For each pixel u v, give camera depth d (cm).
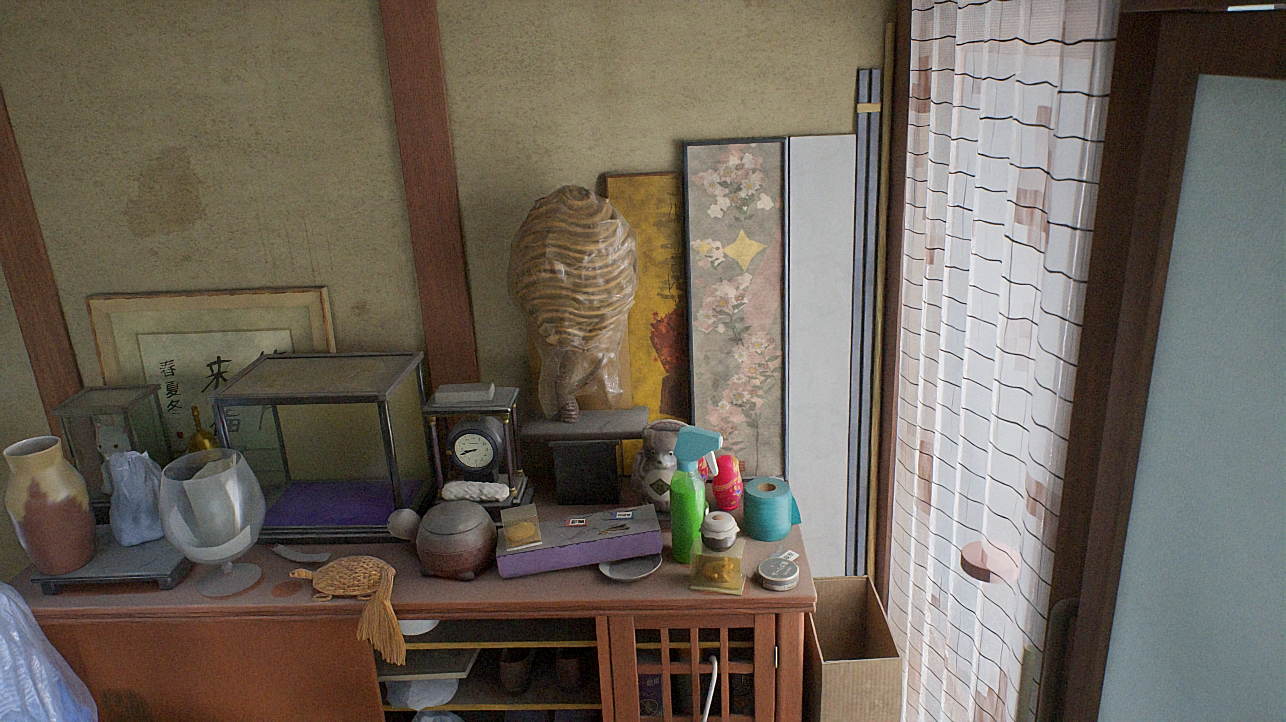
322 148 182.5
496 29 173.4
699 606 157.3
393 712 199.4
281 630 167.5
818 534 202.4
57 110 182.1
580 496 188.4
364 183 184.6
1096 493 99.6
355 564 162.5
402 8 171.3
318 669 170.2
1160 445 88.2
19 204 187.9
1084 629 103.7
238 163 184.3
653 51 173.6
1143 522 92.0
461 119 179.4
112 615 163.1
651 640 168.9
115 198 187.8
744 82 174.9
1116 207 94.7
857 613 187.3
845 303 186.1
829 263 183.7
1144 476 91.5
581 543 163.0
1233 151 75.1
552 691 181.0
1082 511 107.0
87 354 200.2
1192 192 81.3
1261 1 65.5
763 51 172.8
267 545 179.7
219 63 177.6
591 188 183.1
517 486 185.1
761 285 184.9
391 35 173.1
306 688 171.8
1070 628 112.6
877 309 185.3
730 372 189.8
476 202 185.0
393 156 182.5
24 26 176.7
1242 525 75.4
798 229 181.9
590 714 189.7
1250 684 75.0
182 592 165.3
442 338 193.9
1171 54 81.7
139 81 179.4
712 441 158.7
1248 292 73.7
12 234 190.2
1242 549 75.5
